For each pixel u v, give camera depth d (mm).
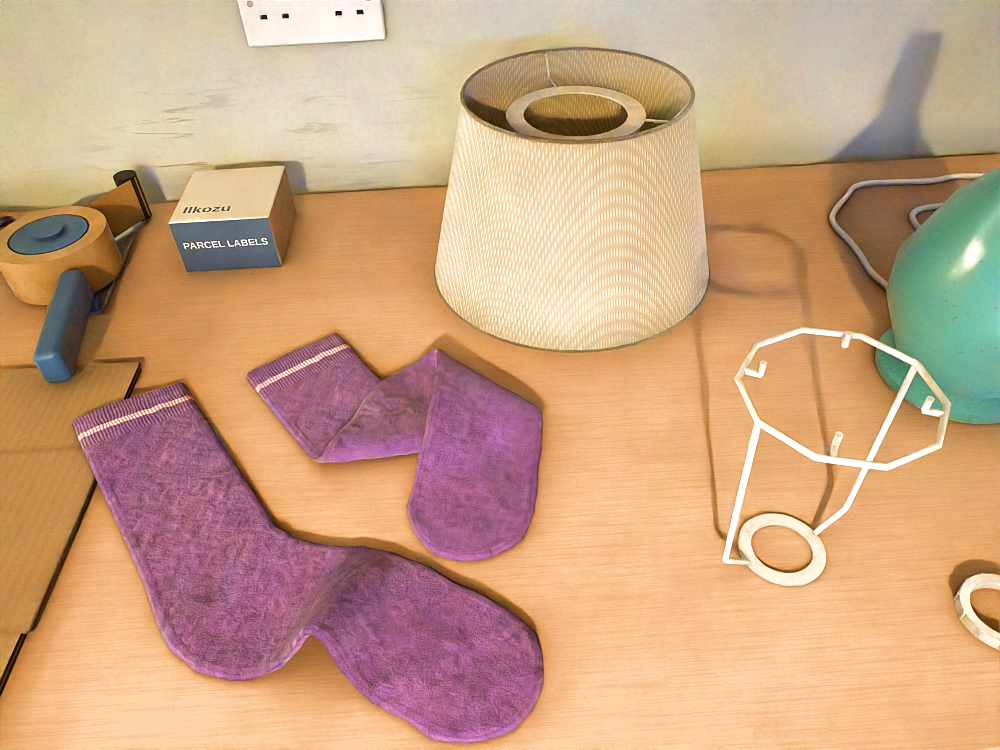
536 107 782
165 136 872
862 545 523
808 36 839
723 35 833
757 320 706
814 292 735
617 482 570
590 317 665
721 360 667
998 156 923
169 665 474
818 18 827
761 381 645
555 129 809
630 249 640
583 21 814
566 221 622
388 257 803
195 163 896
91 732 445
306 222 860
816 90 882
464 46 824
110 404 630
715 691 451
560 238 630
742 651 469
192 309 746
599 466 582
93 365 677
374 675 458
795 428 605
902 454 581
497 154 619
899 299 585
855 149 936
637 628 482
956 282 538
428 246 816
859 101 894
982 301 528
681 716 441
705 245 729
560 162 598
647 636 478
